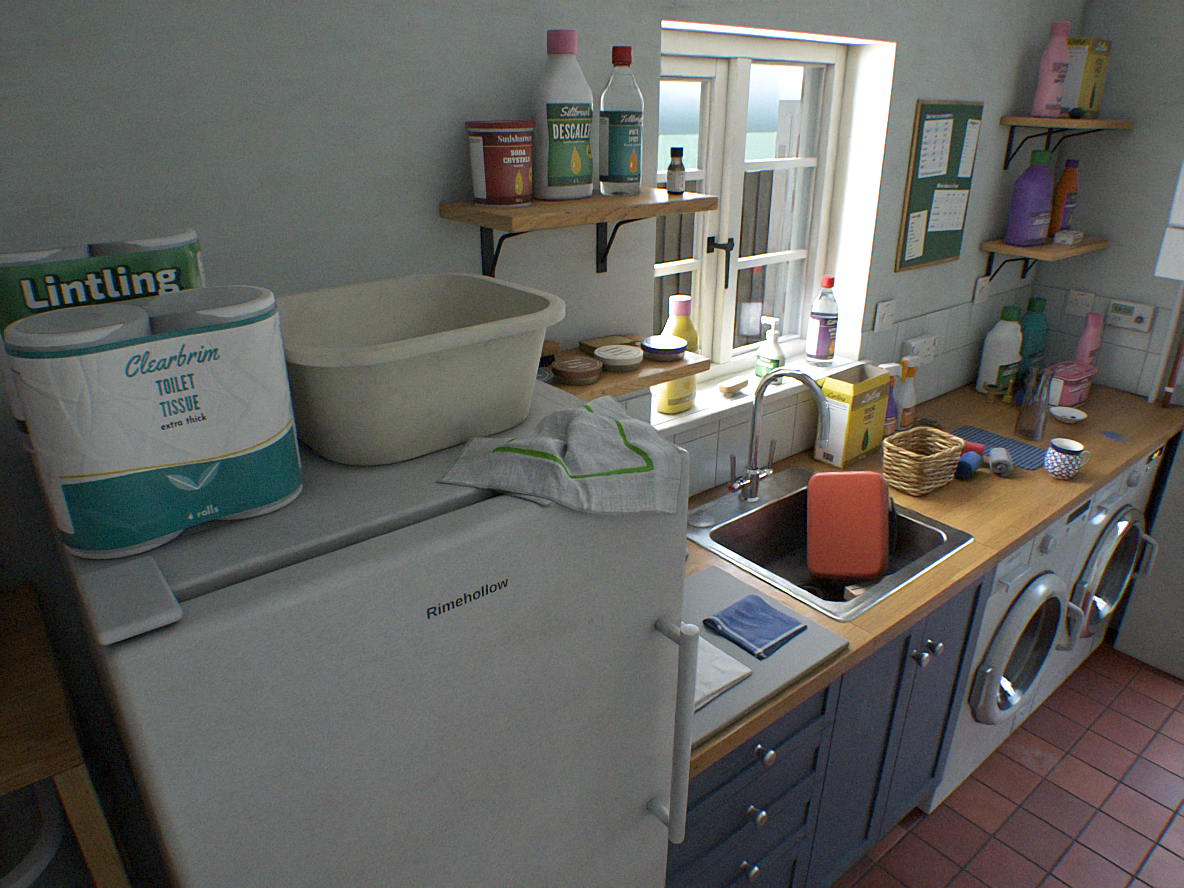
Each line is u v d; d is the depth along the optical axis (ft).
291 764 2.290
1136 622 9.115
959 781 7.420
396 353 2.559
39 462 2.148
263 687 2.154
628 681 3.187
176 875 2.190
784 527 6.676
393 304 3.498
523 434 3.091
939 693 6.216
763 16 5.432
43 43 3.060
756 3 5.355
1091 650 9.153
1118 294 8.790
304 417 2.852
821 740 5.019
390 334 3.511
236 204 3.723
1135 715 8.342
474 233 4.572
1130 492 8.063
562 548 2.714
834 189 7.238
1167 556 8.681
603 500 2.716
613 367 4.802
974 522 6.180
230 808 2.204
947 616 5.791
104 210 3.387
